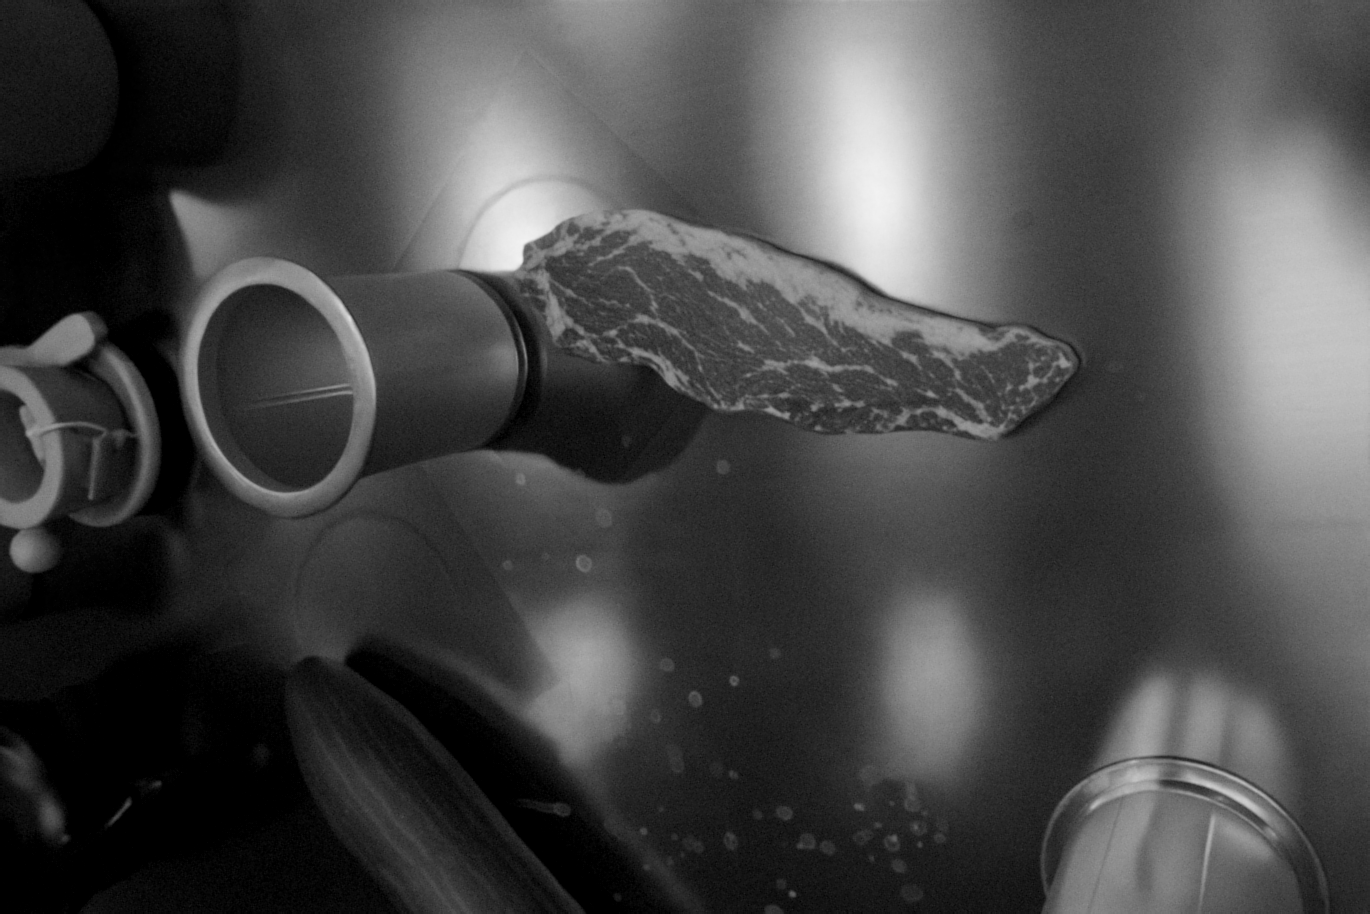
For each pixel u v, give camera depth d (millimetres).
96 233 397
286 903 411
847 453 291
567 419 326
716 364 290
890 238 277
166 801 431
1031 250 263
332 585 376
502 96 318
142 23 372
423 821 331
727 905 329
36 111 351
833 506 295
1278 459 248
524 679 348
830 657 302
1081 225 257
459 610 354
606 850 344
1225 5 238
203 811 423
